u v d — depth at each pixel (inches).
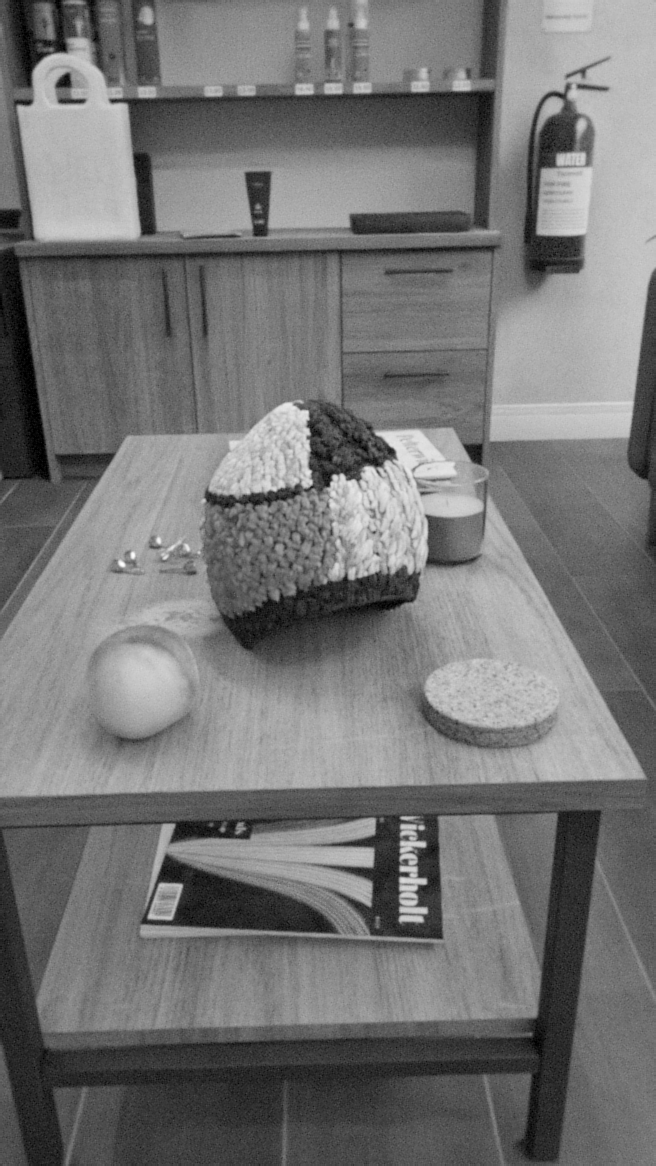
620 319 108.80
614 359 110.69
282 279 93.83
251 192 92.44
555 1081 30.96
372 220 92.85
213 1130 34.01
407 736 27.10
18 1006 29.13
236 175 101.46
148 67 90.60
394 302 94.95
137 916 35.60
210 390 98.28
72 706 28.96
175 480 49.04
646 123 100.45
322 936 34.05
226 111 98.92
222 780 25.36
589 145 95.72
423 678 30.07
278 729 27.56
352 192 102.37
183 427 99.85
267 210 92.92
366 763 25.94
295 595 28.89
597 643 66.72
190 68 97.25
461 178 102.01
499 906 35.69
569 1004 29.54
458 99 98.87
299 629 33.35
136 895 36.61
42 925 43.23
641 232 104.94
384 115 99.35
